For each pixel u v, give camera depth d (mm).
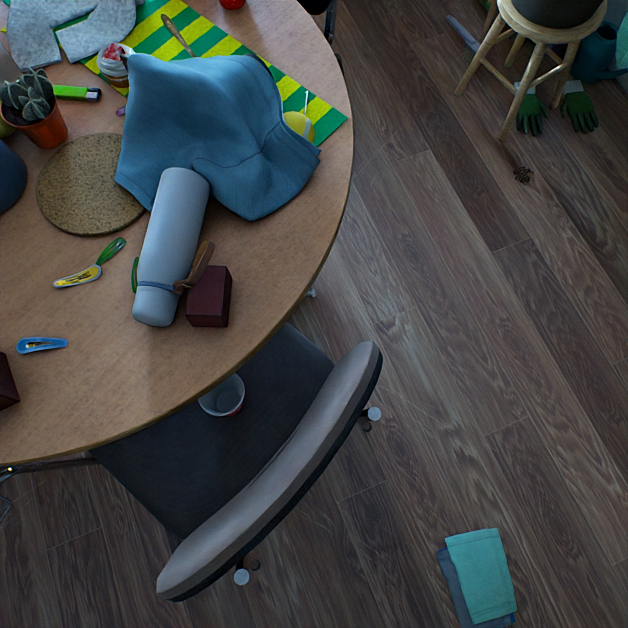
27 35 913
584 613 1269
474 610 1255
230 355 736
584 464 1390
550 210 1659
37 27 917
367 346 678
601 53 1721
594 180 1698
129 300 765
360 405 630
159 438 964
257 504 593
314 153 796
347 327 1523
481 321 1530
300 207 819
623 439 1413
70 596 1281
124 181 804
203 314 703
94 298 766
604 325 1526
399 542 1324
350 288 1566
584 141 1752
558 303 1550
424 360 1489
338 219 812
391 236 1627
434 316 1535
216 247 795
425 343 1506
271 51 930
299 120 794
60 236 801
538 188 1688
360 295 1558
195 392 718
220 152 812
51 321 753
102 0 935
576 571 1301
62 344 738
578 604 1276
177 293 714
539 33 1389
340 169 844
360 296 1557
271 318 755
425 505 1354
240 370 1009
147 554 1314
